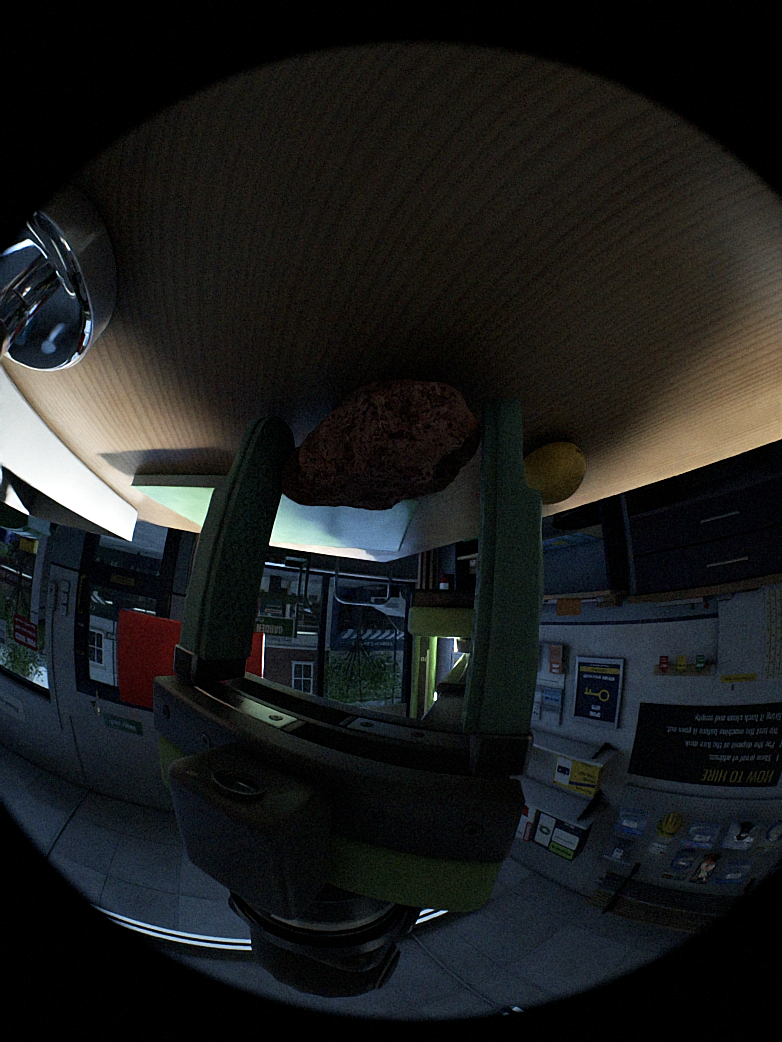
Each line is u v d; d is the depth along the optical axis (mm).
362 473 84
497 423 76
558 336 66
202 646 72
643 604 1319
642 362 66
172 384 80
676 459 115
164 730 54
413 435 73
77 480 120
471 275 52
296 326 67
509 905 741
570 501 188
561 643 1759
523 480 70
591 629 1588
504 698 54
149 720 1422
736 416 70
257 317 61
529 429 114
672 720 939
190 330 59
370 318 66
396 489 98
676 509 832
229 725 53
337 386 94
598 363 72
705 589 678
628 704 1213
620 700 1254
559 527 1831
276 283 51
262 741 51
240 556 91
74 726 902
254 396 96
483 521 69
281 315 62
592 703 1411
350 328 69
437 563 1131
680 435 96
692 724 826
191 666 69
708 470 952
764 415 60
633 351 63
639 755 1011
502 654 58
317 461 91
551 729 1606
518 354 76
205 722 53
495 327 67
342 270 50
